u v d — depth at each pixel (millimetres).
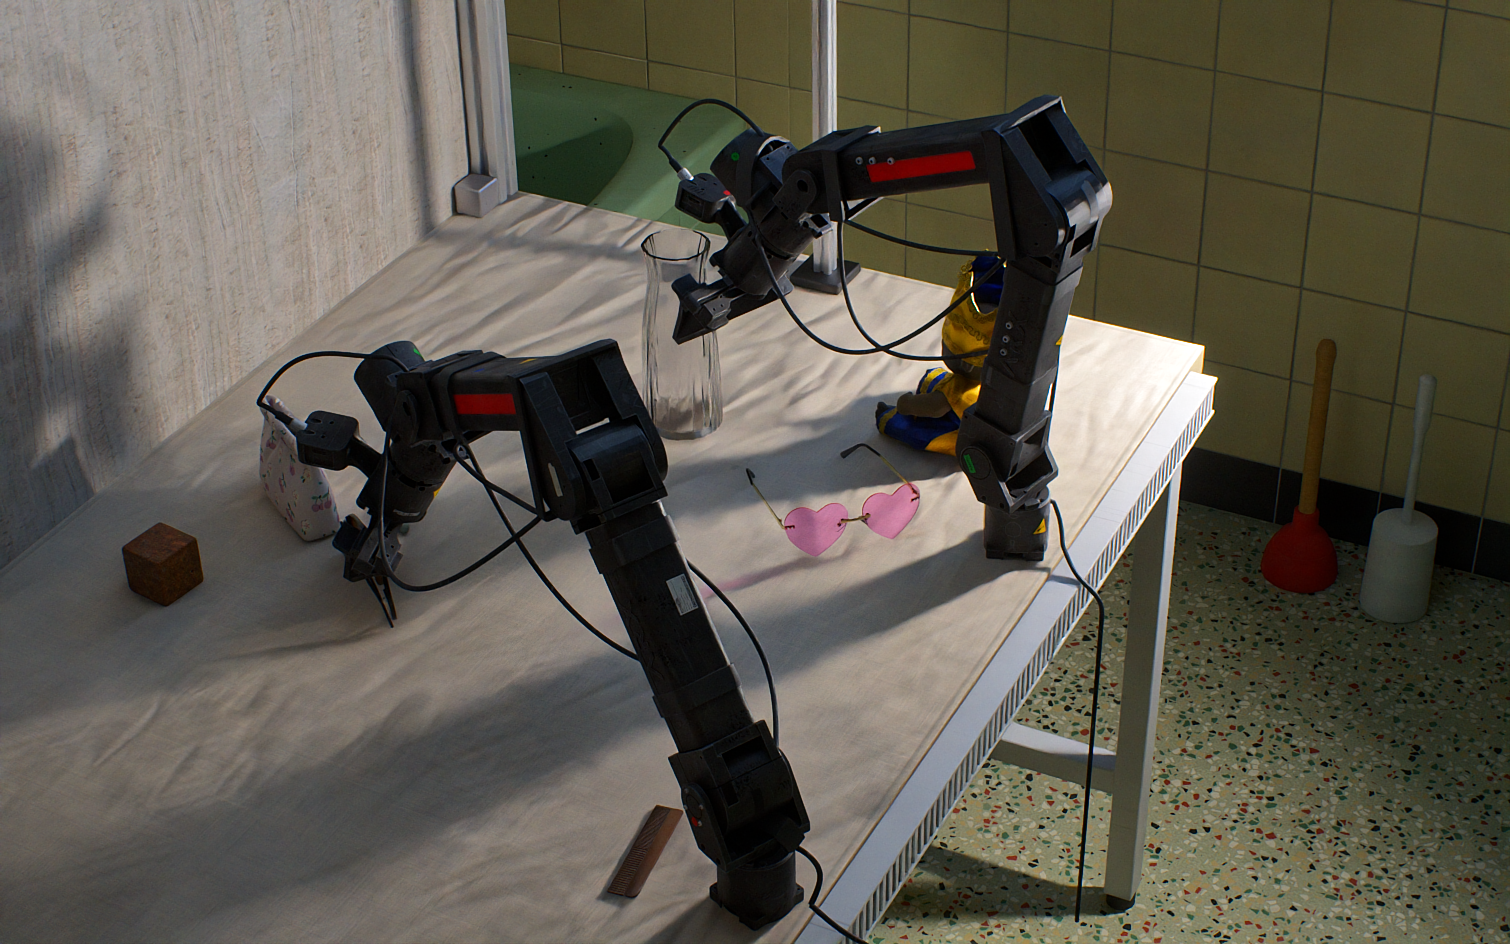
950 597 2237
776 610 2225
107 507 2383
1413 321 3421
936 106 3601
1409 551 3422
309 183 2606
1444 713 3319
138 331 2403
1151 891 3043
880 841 1969
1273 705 3343
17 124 2169
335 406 2532
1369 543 3483
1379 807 3162
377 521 2160
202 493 2401
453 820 1994
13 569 2298
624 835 1976
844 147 2189
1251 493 3695
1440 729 3291
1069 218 2051
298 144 2570
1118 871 2983
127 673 2162
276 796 2021
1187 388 2537
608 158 3787
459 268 2774
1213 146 3426
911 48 3570
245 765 2055
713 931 1882
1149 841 3120
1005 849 3114
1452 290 3367
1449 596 3542
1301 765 3237
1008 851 3111
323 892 1924
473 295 2721
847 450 2424
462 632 2206
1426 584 3468
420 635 2203
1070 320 2651
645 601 1838
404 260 2792
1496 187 3258
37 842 1975
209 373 2528
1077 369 2566
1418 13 3183
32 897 1920
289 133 2551
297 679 2152
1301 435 3602
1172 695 3367
